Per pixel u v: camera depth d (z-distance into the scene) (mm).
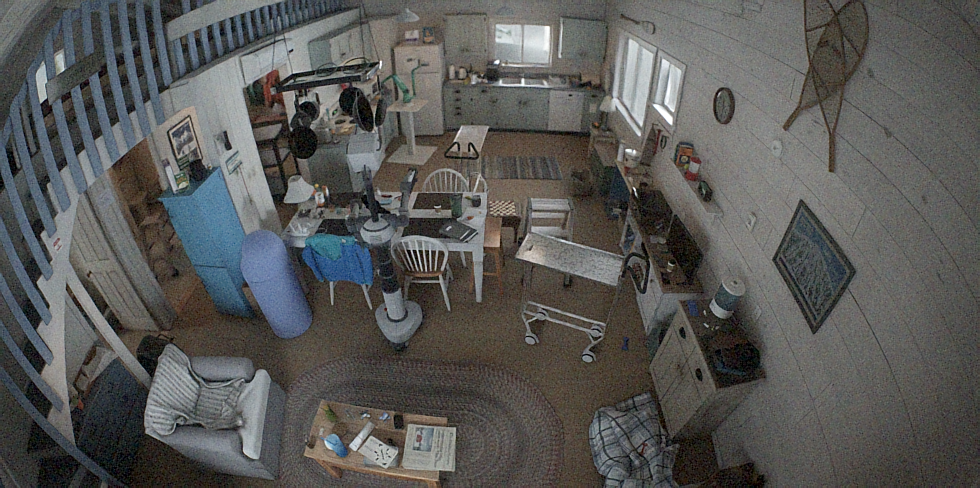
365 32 5346
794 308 1777
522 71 6491
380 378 3072
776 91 1845
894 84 815
